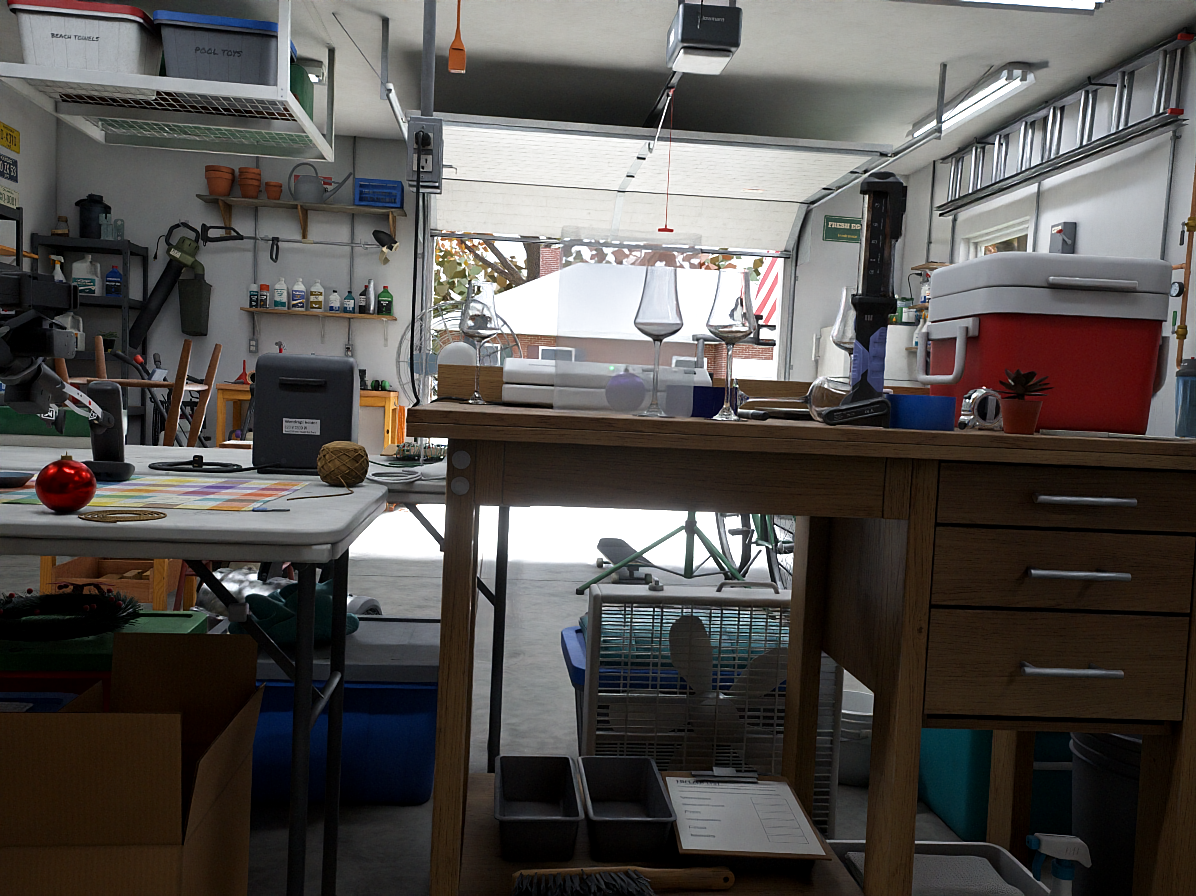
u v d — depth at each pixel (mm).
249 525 1287
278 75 4436
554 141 5987
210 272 7543
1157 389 1665
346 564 1736
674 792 1731
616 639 2138
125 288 7095
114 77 4379
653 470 1366
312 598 1427
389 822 2142
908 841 1435
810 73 5624
